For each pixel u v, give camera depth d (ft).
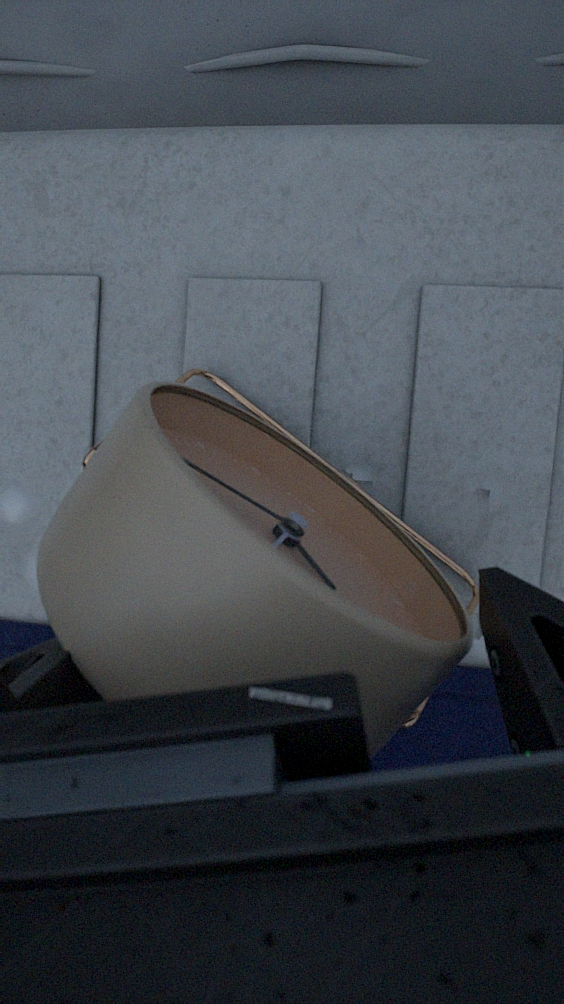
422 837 0.218
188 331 0.774
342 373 0.757
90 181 0.789
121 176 0.782
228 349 0.768
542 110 1.529
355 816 0.229
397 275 0.736
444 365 0.727
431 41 1.462
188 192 0.769
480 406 0.724
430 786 0.232
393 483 0.758
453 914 0.207
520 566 0.731
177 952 0.213
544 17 1.399
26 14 1.580
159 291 0.786
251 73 1.577
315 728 0.271
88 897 0.235
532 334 0.707
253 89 1.605
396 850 0.221
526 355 0.710
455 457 0.733
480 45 1.449
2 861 0.240
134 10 1.536
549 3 1.384
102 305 0.800
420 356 0.730
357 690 0.279
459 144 0.716
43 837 0.245
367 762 0.285
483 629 0.463
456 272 0.725
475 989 0.189
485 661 0.747
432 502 0.742
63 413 0.811
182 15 1.524
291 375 0.758
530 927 0.199
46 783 0.275
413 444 0.740
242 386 0.769
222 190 0.762
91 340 0.797
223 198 0.763
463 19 1.429
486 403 0.722
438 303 0.722
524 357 0.711
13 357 0.817
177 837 0.235
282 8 1.481
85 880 0.234
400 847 0.220
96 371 0.809
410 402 0.746
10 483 0.833
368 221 0.736
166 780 0.265
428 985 0.192
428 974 0.194
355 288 0.746
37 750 0.281
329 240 0.746
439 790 0.230
